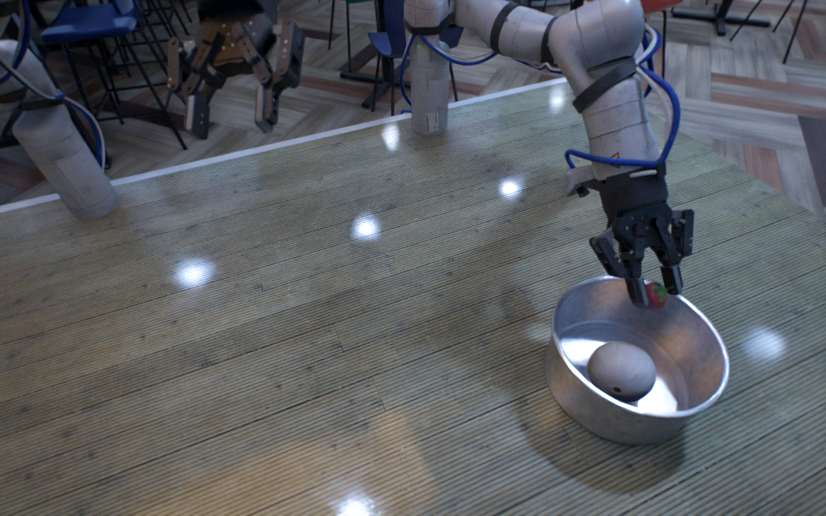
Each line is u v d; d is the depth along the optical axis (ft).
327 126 8.812
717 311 2.431
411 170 3.391
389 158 3.508
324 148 3.626
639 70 1.694
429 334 2.367
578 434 1.986
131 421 2.070
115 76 10.600
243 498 1.834
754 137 8.226
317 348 2.322
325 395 2.140
